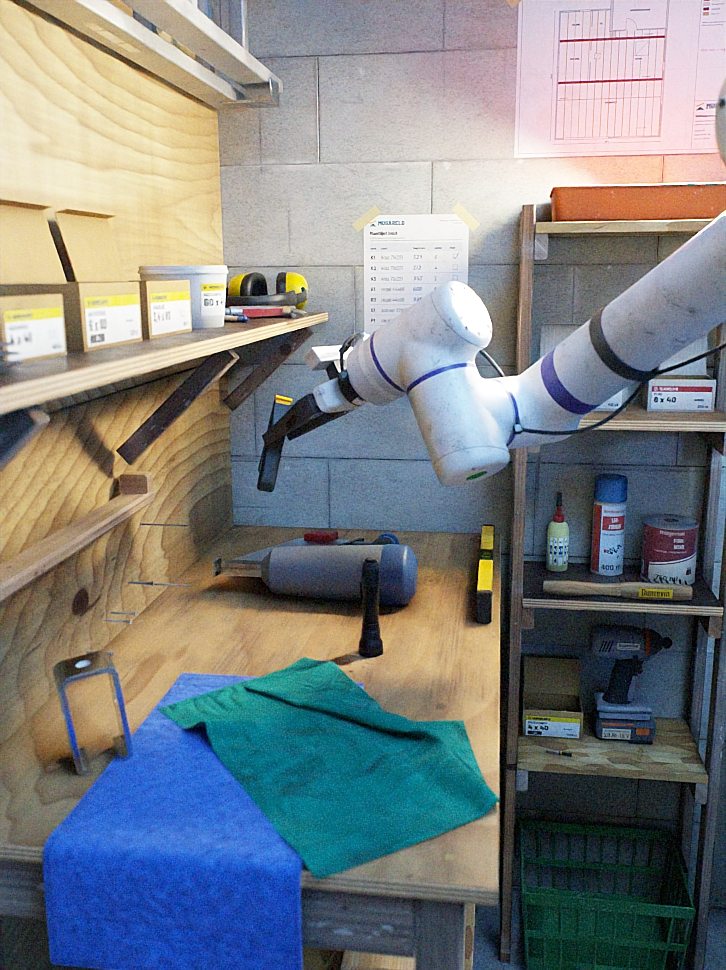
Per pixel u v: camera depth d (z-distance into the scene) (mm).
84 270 1166
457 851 879
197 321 1350
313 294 1901
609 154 1756
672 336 1075
